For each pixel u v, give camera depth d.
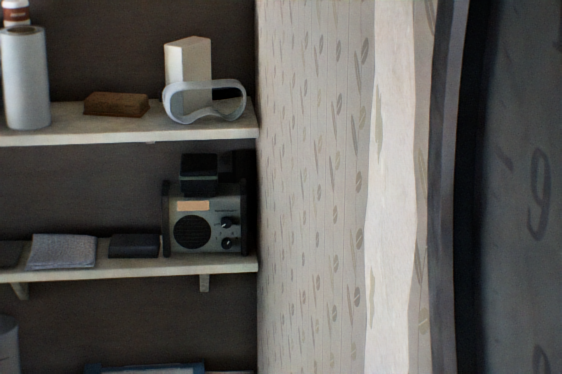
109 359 2.393
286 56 1.572
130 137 1.991
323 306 1.266
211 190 2.125
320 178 1.251
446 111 0.483
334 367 1.193
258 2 2.032
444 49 0.481
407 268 0.793
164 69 2.166
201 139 2.007
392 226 0.843
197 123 2.035
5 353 2.362
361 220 0.982
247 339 2.409
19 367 2.378
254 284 2.361
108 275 2.143
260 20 2.002
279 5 1.645
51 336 2.358
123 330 2.370
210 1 2.126
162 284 2.339
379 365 0.920
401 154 0.799
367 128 0.934
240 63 2.178
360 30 0.950
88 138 1.984
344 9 1.033
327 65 1.160
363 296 0.986
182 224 2.163
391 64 0.823
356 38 0.972
